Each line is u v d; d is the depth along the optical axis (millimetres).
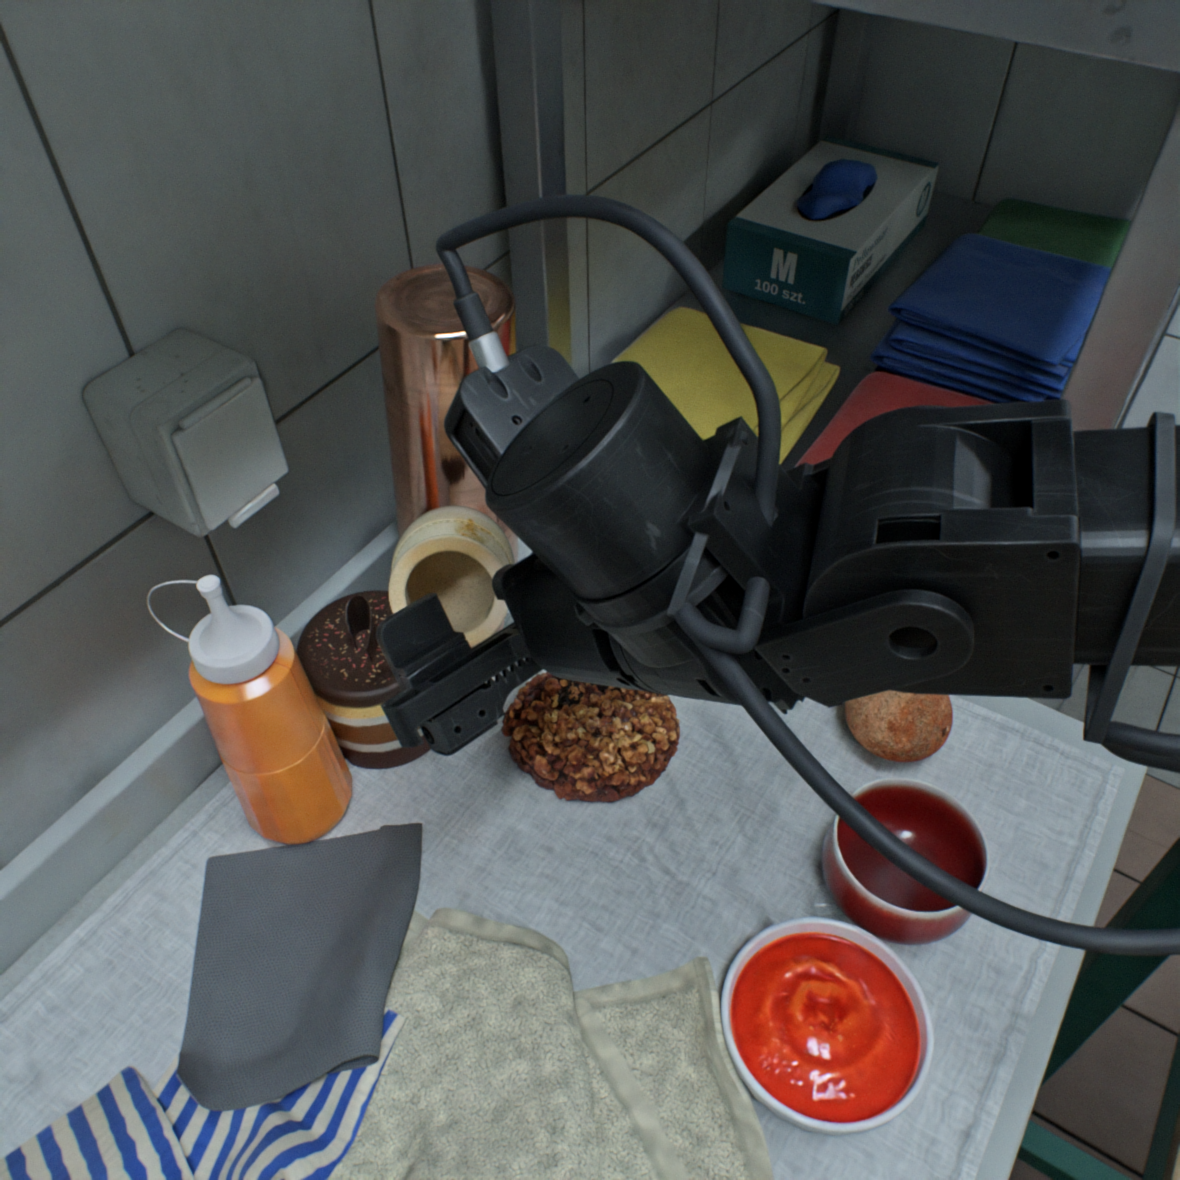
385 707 379
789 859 587
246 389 490
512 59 602
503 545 496
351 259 596
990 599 264
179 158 474
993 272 863
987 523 256
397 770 632
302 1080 484
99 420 486
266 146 513
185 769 610
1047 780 620
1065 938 269
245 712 502
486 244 700
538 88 608
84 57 419
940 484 272
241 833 604
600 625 320
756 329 868
